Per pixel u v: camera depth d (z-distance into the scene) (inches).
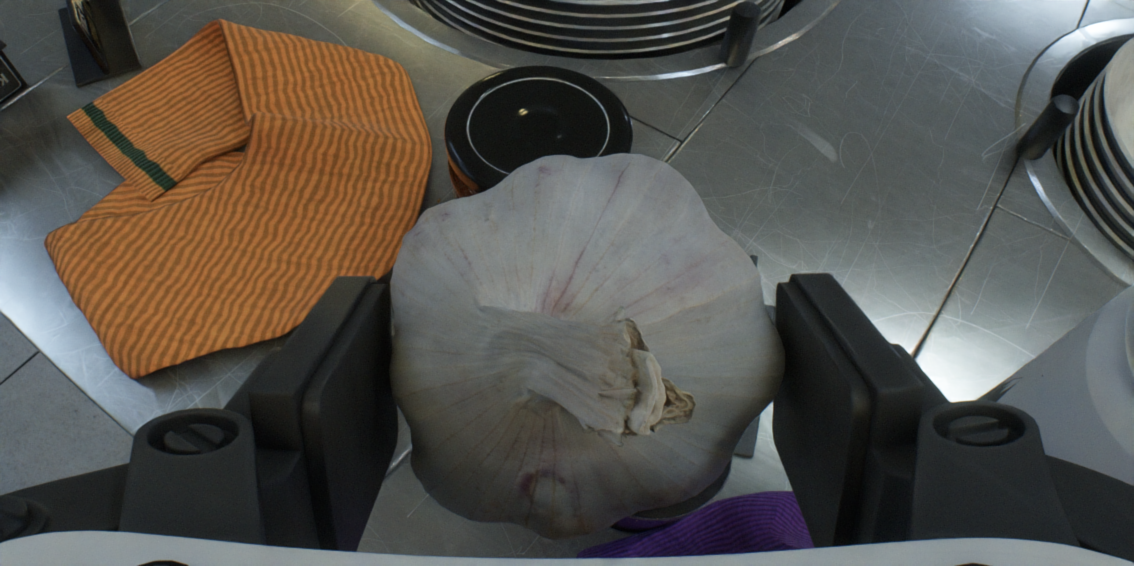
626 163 4.88
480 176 12.10
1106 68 16.45
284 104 16.70
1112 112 16.37
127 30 18.64
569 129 12.70
